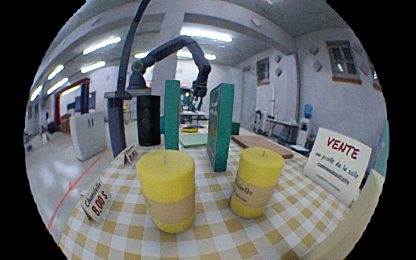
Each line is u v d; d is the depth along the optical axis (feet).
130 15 3.417
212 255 0.286
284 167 1.005
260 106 16.088
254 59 15.579
